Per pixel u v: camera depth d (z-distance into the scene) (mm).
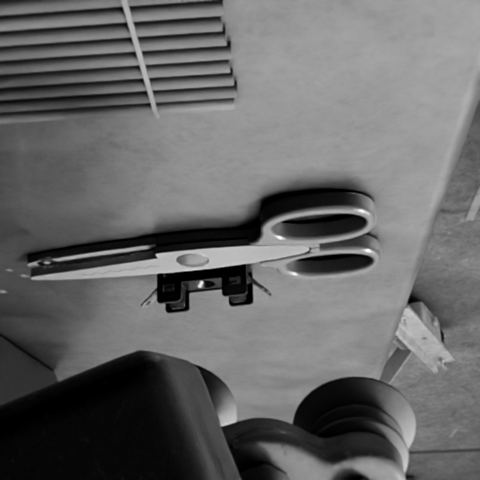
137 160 293
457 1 226
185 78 250
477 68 253
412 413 243
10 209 322
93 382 94
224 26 233
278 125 276
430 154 294
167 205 322
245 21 231
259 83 256
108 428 93
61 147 285
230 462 108
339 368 505
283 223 334
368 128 279
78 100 257
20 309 411
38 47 235
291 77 254
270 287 394
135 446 92
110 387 93
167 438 92
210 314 423
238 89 259
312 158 295
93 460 92
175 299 369
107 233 342
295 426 227
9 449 94
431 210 332
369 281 391
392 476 223
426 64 250
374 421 229
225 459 106
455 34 238
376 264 355
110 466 92
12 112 264
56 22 225
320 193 314
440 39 240
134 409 93
